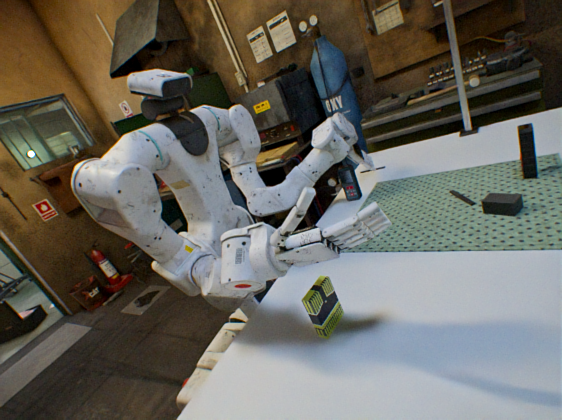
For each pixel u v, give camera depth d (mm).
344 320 574
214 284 555
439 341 462
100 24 2867
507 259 549
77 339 2637
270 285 1006
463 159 975
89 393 1929
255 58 2320
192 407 537
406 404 403
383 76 1974
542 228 576
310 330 585
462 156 998
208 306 2268
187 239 812
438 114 1451
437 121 1445
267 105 1946
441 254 627
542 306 447
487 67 1368
